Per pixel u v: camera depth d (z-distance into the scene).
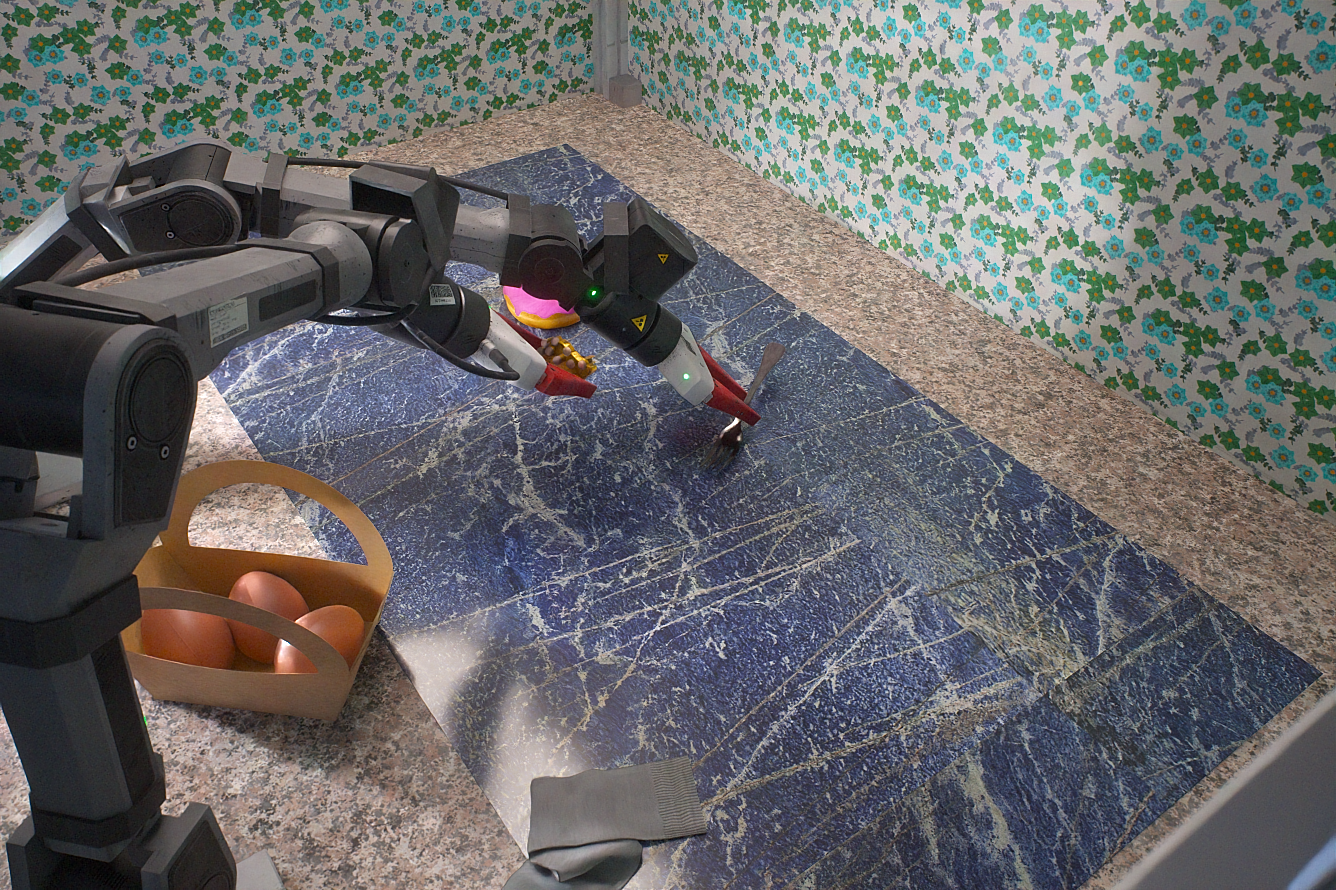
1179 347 1.069
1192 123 0.974
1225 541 0.987
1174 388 1.091
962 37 1.143
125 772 0.504
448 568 0.934
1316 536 0.995
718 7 1.447
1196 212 1.002
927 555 0.961
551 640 0.878
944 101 1.194
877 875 0.734
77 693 0.467
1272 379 1.003
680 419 1.096
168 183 0.827
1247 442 1.048
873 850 0.747
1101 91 1.035
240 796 0.767
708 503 1.004
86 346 0.435
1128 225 1.064
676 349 0.997
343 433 1.066
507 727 0.814
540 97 1.657
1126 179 1.048
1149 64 0.986
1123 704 0.846
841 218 1.403
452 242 0.895
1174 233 1.028
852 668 0.864
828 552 0.961
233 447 1.047
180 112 1.356
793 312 1.249
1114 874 0.741
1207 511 1.016
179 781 0.775
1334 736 0.162
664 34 1.568
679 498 1.008
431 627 0.885
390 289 0.692
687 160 1.538
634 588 0.922
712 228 1.394
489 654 0.865
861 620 0.902
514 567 0.937
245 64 1.371
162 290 0.506
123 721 0.496
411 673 0.849
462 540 0.960
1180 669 0.873
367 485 1.010
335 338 1.186
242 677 0.778
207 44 1.331
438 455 1.045
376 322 0.717
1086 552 0.969
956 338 1.220
